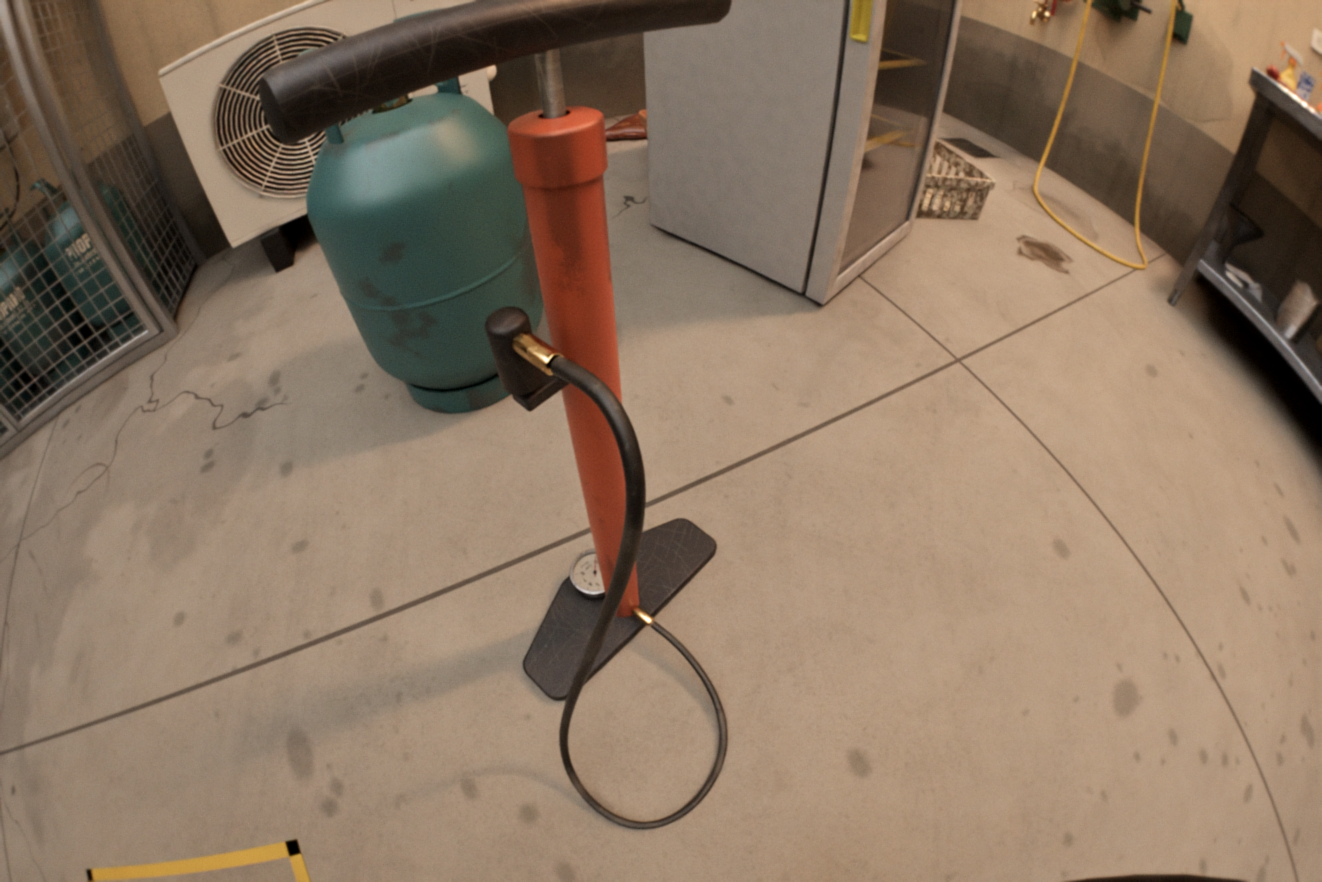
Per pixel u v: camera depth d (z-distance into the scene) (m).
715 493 0.723
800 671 0.567
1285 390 0.803
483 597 0.645
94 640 0.578
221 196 0.996
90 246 0.839
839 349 0.889
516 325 0.241
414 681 0.578
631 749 0.526
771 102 0.733
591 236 0.230
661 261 1.074
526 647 0.604
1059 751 0.452
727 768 0.506
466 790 0.498
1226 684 0.422
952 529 0.662
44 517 0.743
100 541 0.704
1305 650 0.380
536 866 0.446
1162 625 0.515
